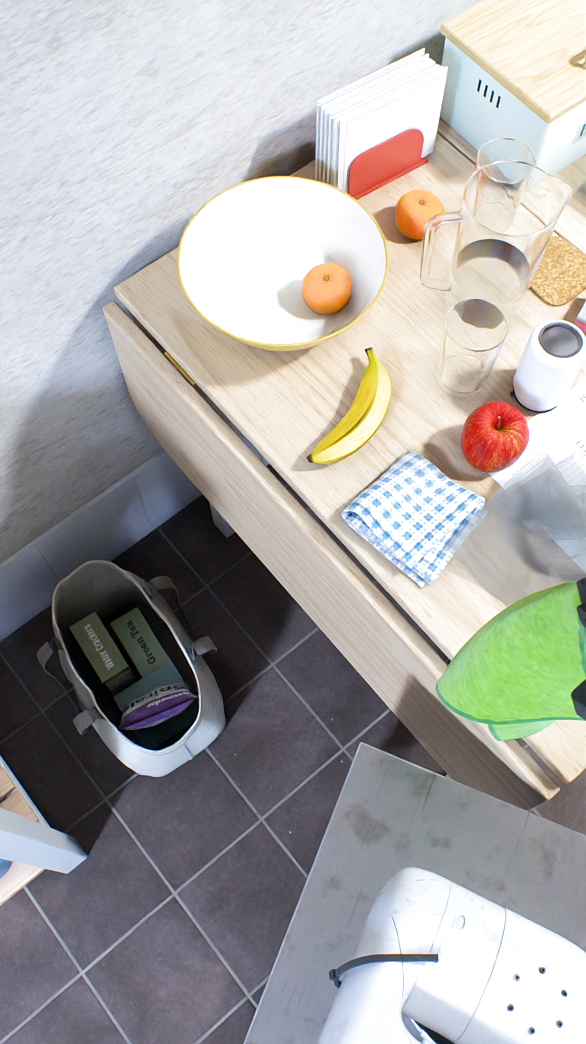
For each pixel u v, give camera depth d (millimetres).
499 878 952
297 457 1116
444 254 1236
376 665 1225
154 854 1646
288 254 1221
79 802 1680
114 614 1794
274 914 1609
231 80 1109
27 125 962
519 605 619
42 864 1453
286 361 1169
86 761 1709
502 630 628
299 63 1166
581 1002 631
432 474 1089
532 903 943
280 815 1673
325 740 1725
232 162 1221
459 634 1031
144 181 1138
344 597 1143
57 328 1233
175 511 1890
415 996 642
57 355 1276
